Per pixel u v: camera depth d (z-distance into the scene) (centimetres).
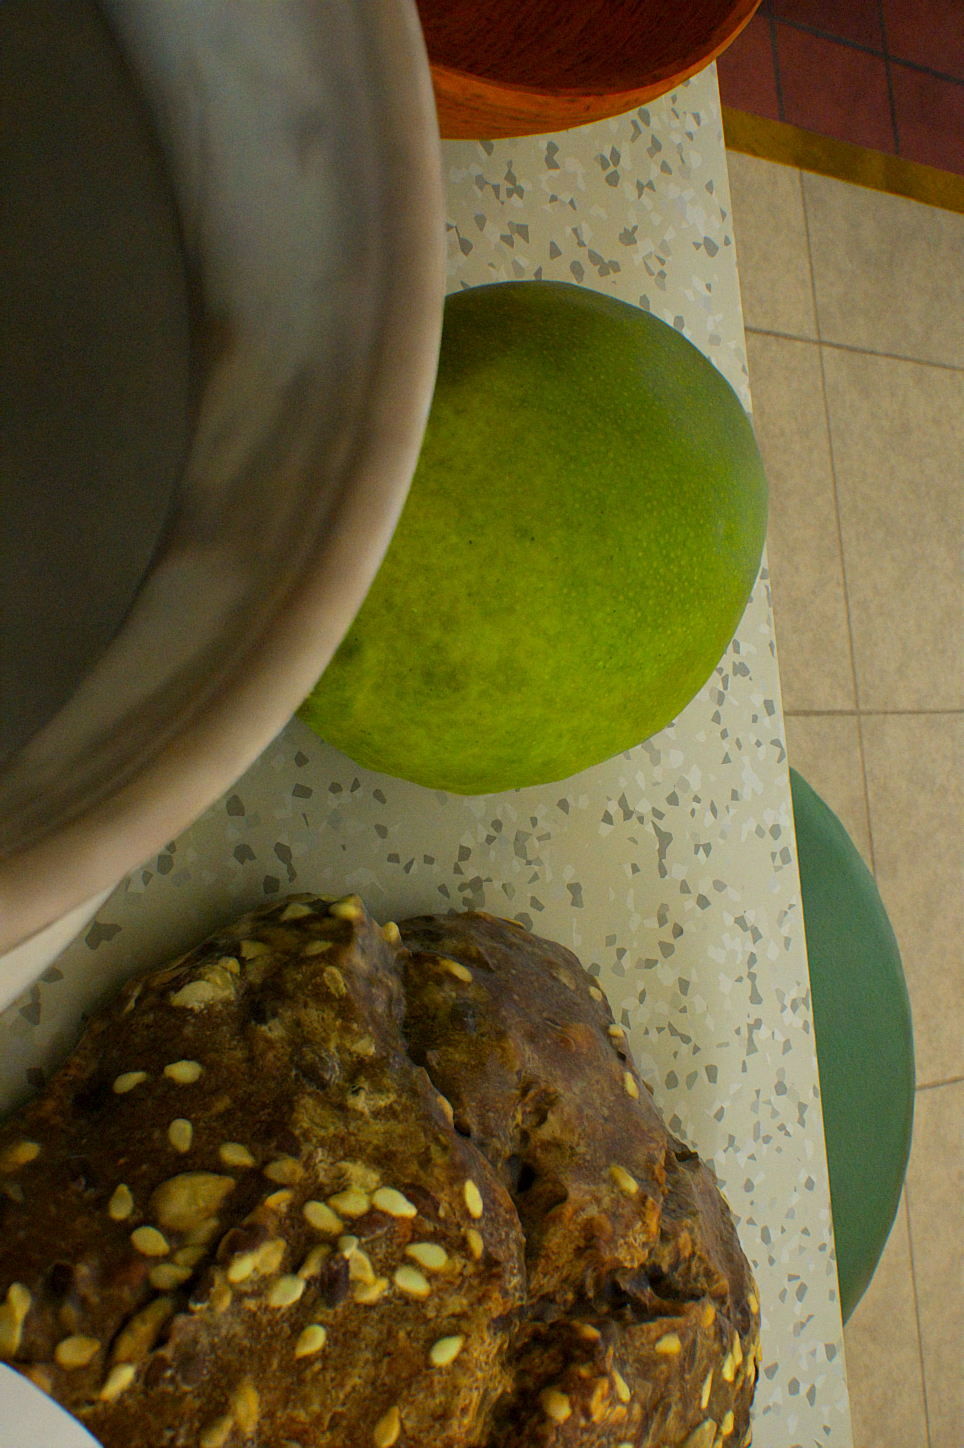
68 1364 17.3
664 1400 19.8
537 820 25.1
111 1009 20.3
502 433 18.7
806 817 70.8
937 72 164.0
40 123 14.4
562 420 18.9
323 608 9.2
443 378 19.0
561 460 18.8
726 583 20.1
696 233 28.5
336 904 21.1
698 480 19.6
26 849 8.2
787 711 141.4
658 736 26.7
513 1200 20.1
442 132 19.8
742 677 28.0
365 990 20.6
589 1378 18.7
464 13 23.3
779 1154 27.4
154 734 8.9
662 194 28.1
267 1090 19.4
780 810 28.2
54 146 14.4
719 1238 22.4
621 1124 21.4
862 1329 139.1
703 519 19.6
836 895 71.3
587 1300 19.9
